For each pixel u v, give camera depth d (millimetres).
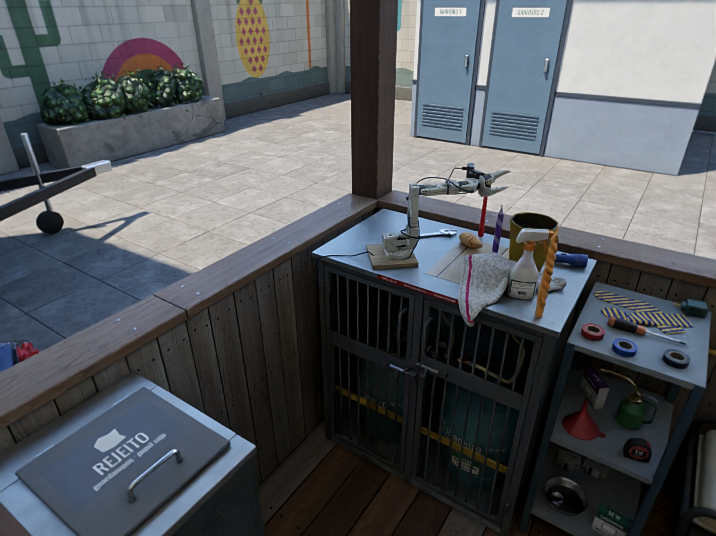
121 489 970
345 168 5830
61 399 1182
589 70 5547
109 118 5939
